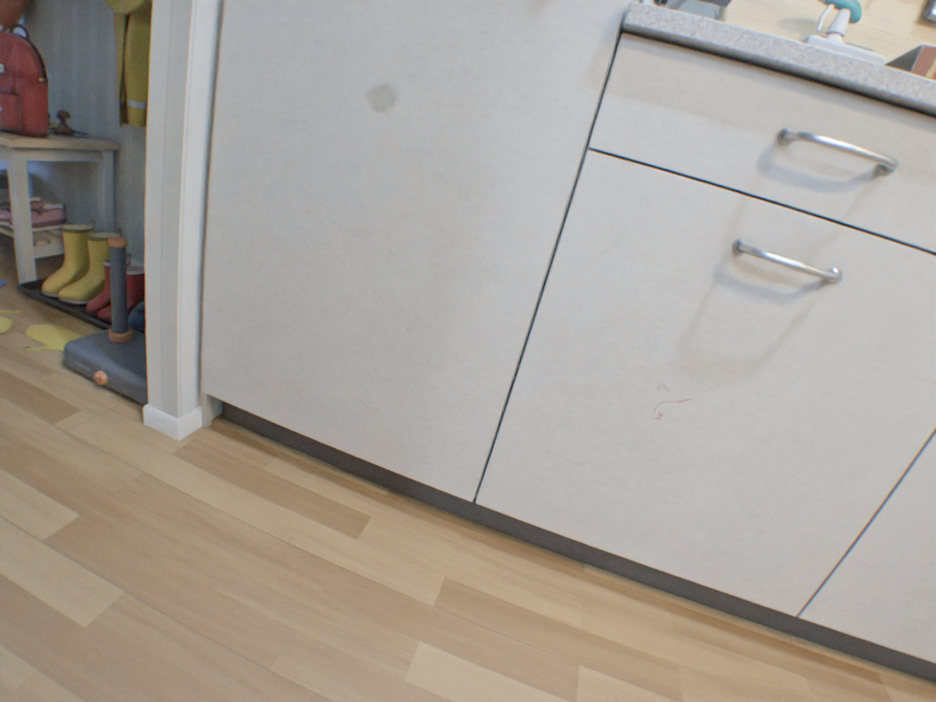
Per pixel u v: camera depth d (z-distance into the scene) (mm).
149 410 934
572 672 689
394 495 961
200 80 716
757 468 690
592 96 596
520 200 662
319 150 716
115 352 1034
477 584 805
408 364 791
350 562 784
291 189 748
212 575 692
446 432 814
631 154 606
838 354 611
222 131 748
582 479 774
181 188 756
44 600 583
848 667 792
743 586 758
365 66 658
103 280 1356
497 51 608
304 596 703
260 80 705
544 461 782
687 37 529
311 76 682
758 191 579
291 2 655
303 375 857
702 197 599
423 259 727
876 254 563
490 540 909
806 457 665
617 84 584
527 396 753
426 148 673
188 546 726
